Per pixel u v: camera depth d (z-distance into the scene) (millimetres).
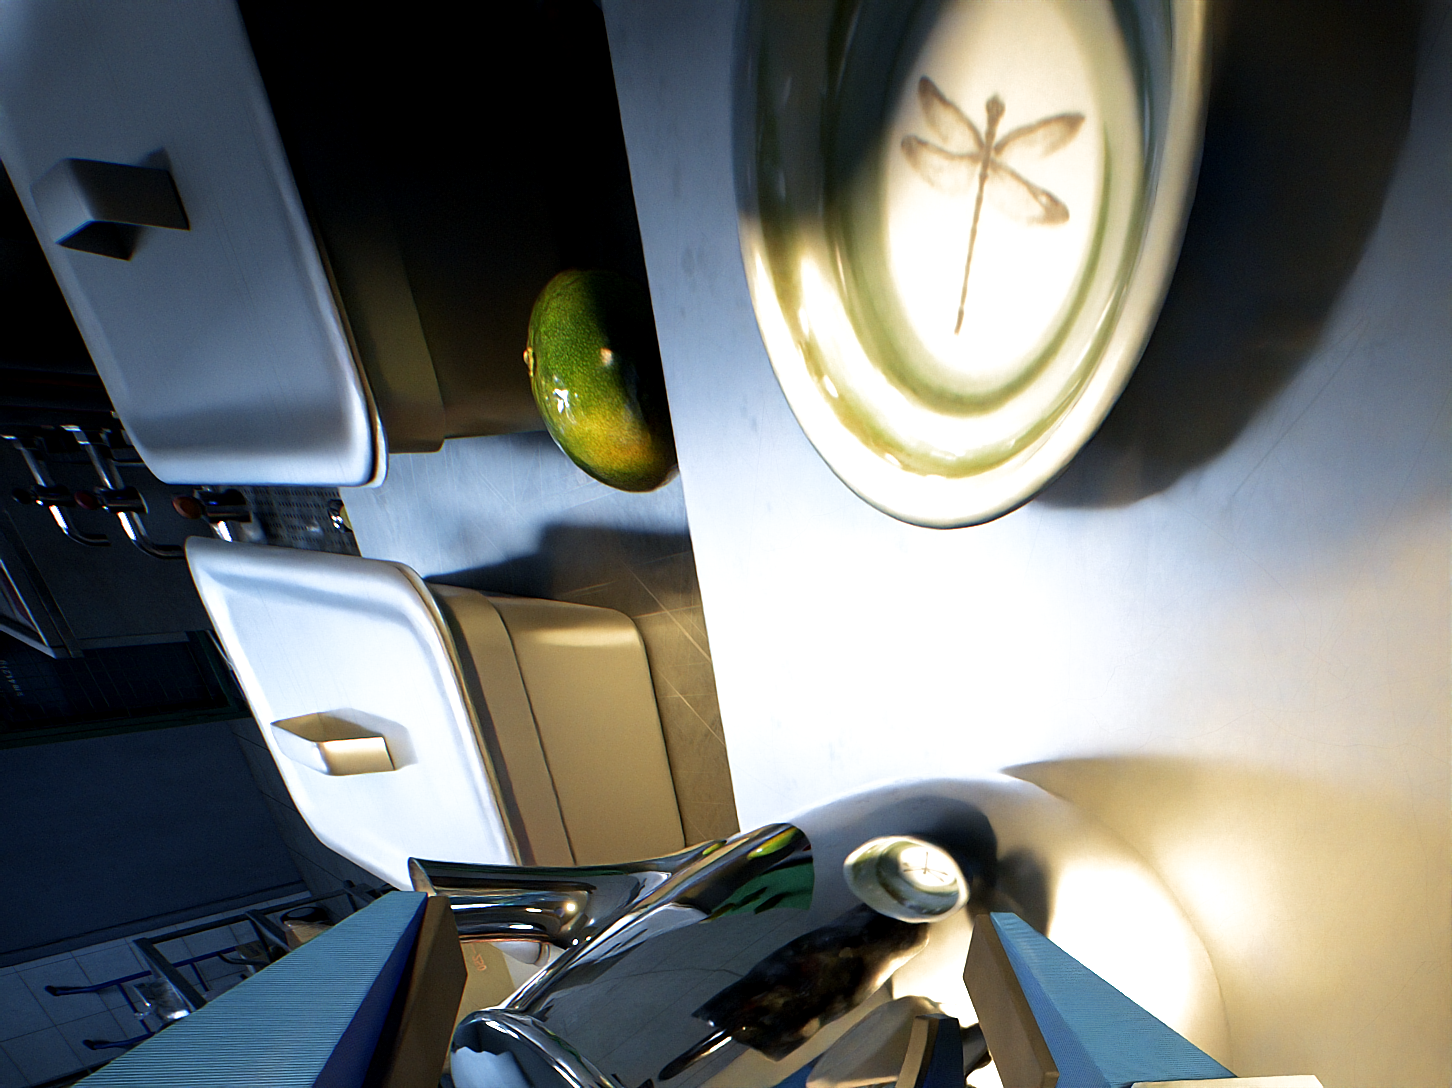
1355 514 135
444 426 318
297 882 4729
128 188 305
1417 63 110
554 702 383
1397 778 148
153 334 379
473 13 291
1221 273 133
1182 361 141
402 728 397
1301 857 165
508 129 308
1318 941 170
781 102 147
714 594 237
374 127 278
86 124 332
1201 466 146
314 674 439
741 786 267
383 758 421
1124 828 187
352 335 279
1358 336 126
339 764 414
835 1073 121
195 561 470
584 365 282
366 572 341
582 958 134
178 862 4314
